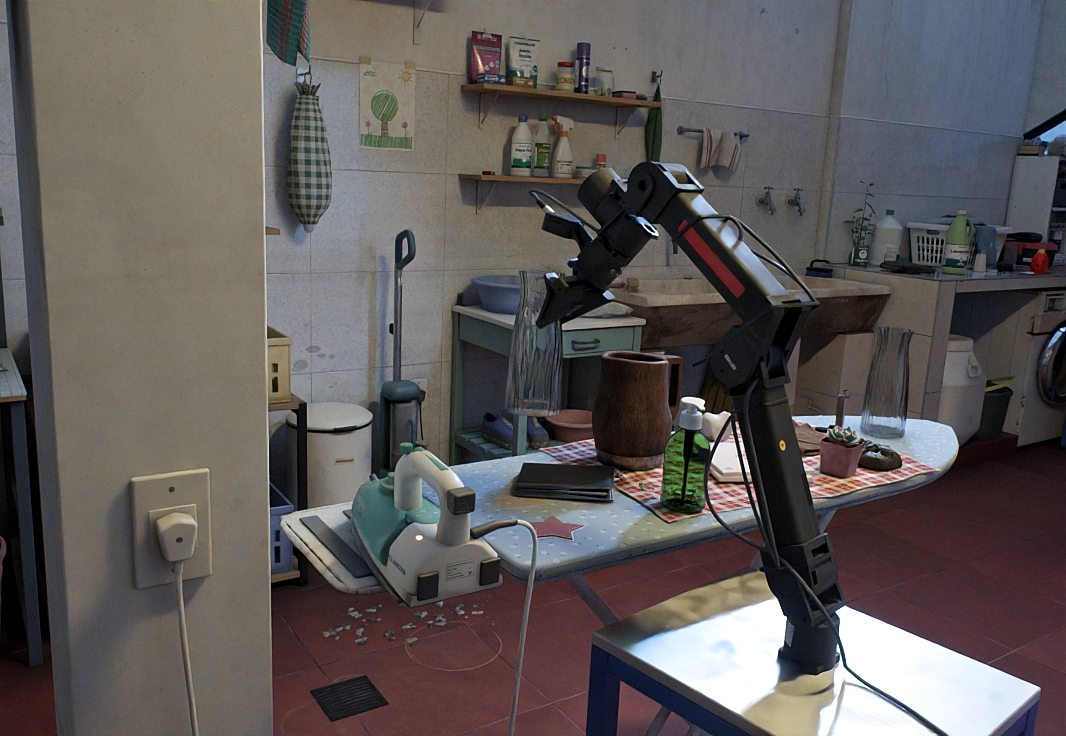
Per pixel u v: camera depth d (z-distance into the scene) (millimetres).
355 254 3223
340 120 3097
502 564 1101
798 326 1070
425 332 3441
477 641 2565
